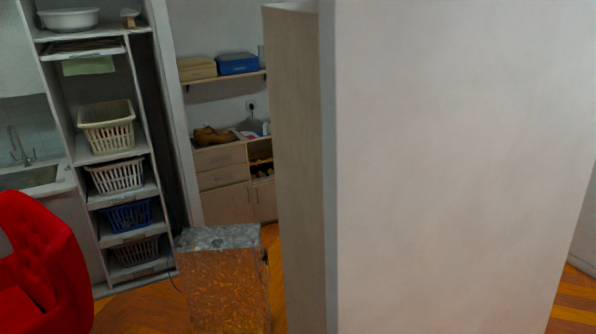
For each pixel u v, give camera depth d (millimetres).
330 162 1325
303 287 1891
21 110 3084
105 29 2731
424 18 1212
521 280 2034
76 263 2225
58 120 2628
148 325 2899
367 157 1325
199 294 2403
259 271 2356
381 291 1614
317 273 1676
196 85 3556
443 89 1348
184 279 2349
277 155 1810
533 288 2115
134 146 2961
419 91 1310
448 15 1243
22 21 2360
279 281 3251
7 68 2671
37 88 2780
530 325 2262
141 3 2969
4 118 3059
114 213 3375
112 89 3284
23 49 2667
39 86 2781
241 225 2466
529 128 1607
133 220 3164
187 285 2369
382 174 1380
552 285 2189
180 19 3302
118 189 3100
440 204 1561
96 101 3269
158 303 3086
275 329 2824
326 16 1138
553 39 1471
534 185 1769
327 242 1499
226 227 2455
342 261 1460
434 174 1484
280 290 3160
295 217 1773
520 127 1583
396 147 1360
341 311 1562
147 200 3113
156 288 3232
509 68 1436
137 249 3263
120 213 3261
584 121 1740
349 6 1100
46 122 3182
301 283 1905
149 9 2599
